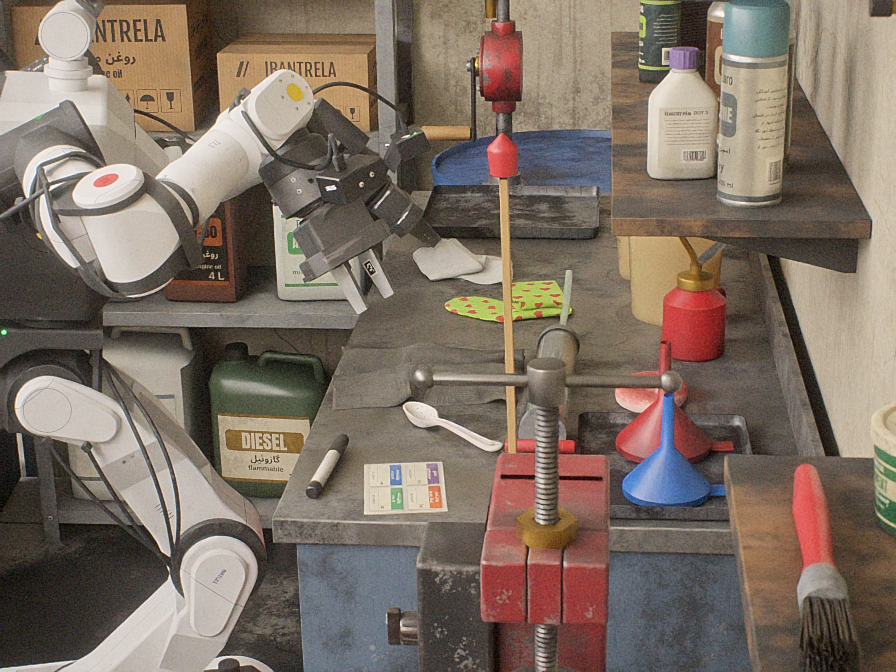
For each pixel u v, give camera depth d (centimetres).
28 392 226.9
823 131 198.5
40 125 200.0
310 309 352.9
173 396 365.4
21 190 199.4
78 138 199.9
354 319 349.3
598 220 280.7
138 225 177.9
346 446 197.8
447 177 329.6
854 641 84.8
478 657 132.4
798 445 193.1
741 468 108.7
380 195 254.4
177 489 229.8
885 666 85.5
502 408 208.0
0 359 226.9
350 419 205.5
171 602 247.8
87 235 182.7
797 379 199.3
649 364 221.5
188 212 181.5
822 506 99.0
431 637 132.1
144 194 179.0
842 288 183.2
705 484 181.6
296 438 368.7
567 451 189.3
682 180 178.1
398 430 202.0
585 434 199.2
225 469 374.4
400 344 230.4
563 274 258.7
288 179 194.3
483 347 228.7
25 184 193.1
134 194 176.8
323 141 197.0
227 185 187.2
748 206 167.3
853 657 86.4
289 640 331.8
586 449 195.0
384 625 183.7
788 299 236.5
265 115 189.8
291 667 322.2
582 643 132.8
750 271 258.6
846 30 182.6
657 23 223.2
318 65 336.1
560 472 130.1
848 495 104.6
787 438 197.8
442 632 131.9
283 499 184.3
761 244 172.7
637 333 233.0
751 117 164.3
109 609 344.7
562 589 117.0
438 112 367.4
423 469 190.6
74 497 377.2
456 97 365.9
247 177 257.1
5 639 333.8
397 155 254.8
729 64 164.0
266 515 367.0
